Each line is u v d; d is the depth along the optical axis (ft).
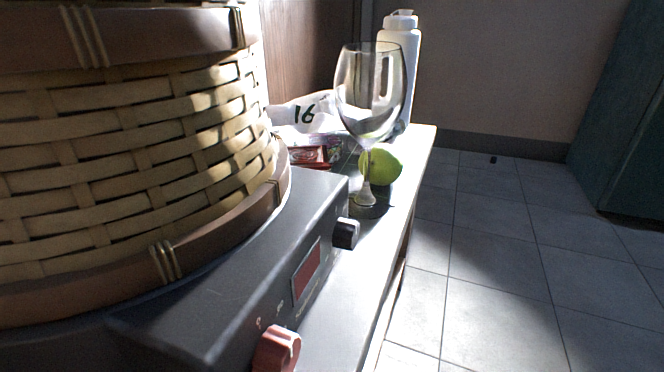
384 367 2.487
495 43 5.260
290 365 0.622
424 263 3.505
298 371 0.787
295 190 0.927
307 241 0.765
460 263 3.501
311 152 1.492
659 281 3.255
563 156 5.674
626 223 4.140
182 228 0.606
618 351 2.593
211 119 0.620
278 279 0.650
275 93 3.208
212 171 0.633
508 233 3.966
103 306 0.544
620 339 2.687
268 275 0.631
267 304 0.623
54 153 0.469
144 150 0.536
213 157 0.640
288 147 1.539
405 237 2.811
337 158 1.750
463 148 6.285
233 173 0.695
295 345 0.627
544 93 5.332
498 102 5.660
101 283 0.522
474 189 4.941
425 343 2.664
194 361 0.479
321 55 4.150
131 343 0.534
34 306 0.498
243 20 0.644
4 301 0.482
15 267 0.497
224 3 0.614
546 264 3.481
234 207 0.687
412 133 2.301
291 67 3.480
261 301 0.597
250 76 0.753
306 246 0.765
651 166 3.634
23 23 0.382
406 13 1.992
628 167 3.724
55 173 0.474
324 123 2.187
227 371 0.528
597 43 4.773
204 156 0.624
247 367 0.594
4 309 0.488
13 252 0.483
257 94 0.791
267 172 0.798
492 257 3.584
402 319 2.871
